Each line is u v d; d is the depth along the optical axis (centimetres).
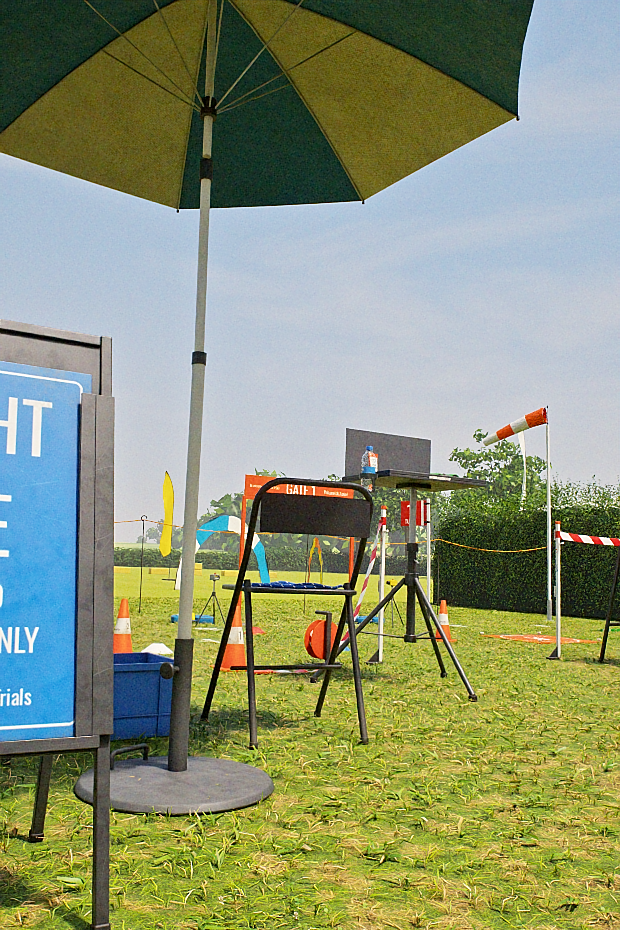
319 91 251.5
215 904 123.8
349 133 264.0
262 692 338.7
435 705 321.9
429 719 281.4
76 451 130.8
